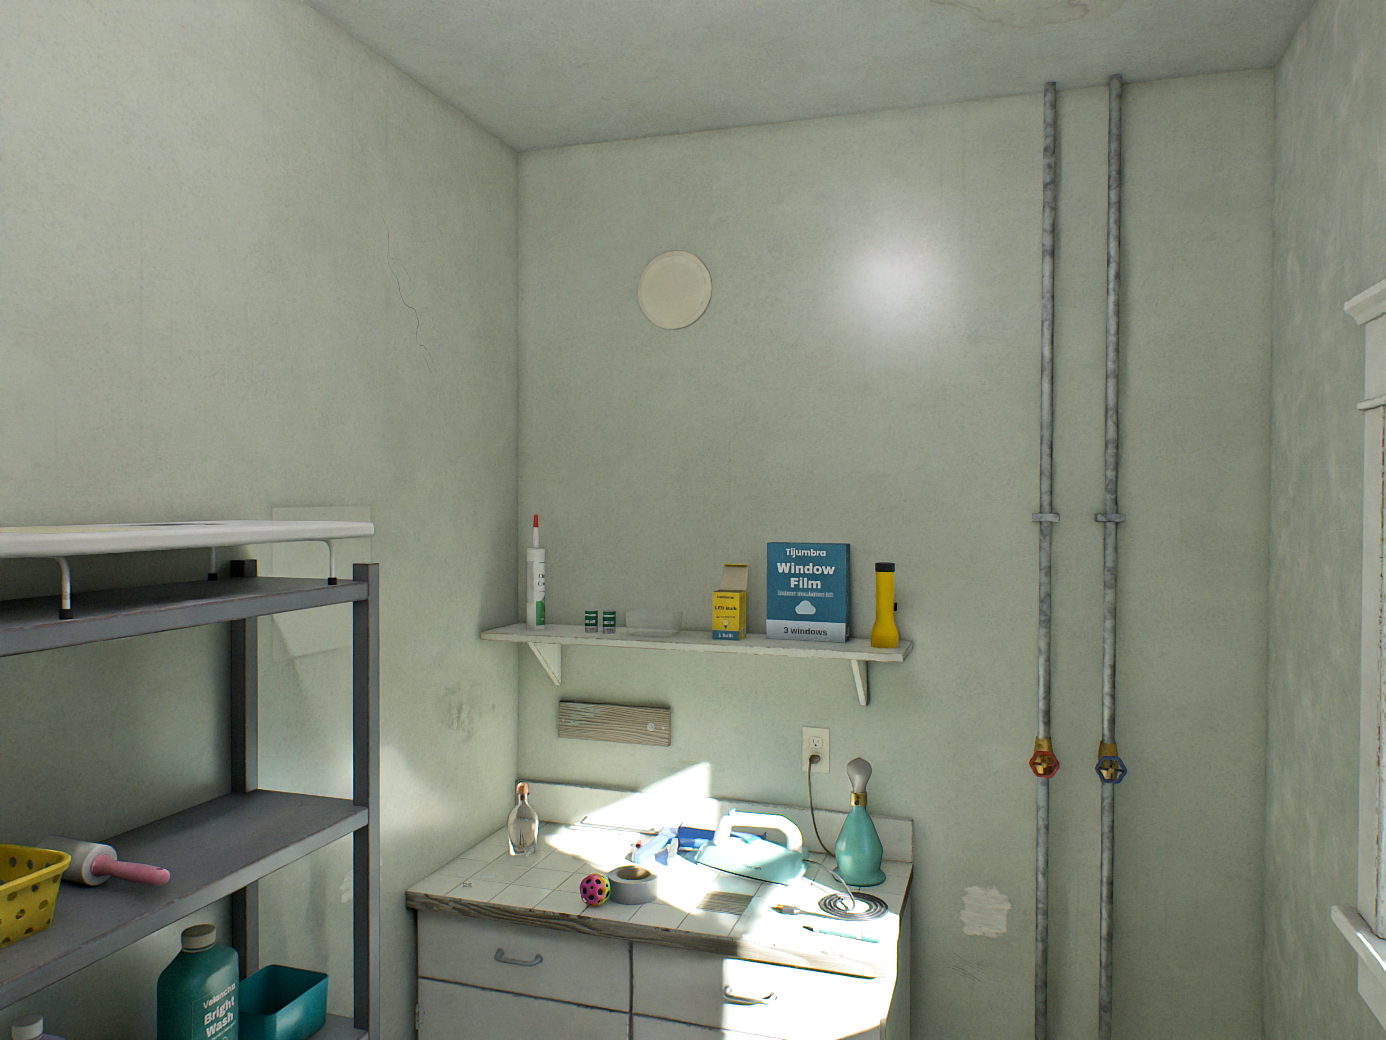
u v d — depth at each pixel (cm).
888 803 250.6
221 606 137.3
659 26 204.2
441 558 243.5
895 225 248.0
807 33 207.1
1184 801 230.0
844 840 236.3
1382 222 156.1
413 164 230.7
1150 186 230.3
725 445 262.2
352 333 210.0
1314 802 188.3
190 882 136.0
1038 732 234.1
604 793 272.0
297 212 193.6
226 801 171.9
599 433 273.1
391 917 225.0
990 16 199.5
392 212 223.1
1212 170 226.3
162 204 162.9
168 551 164.7
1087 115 234.1
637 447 269.7
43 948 116.1
